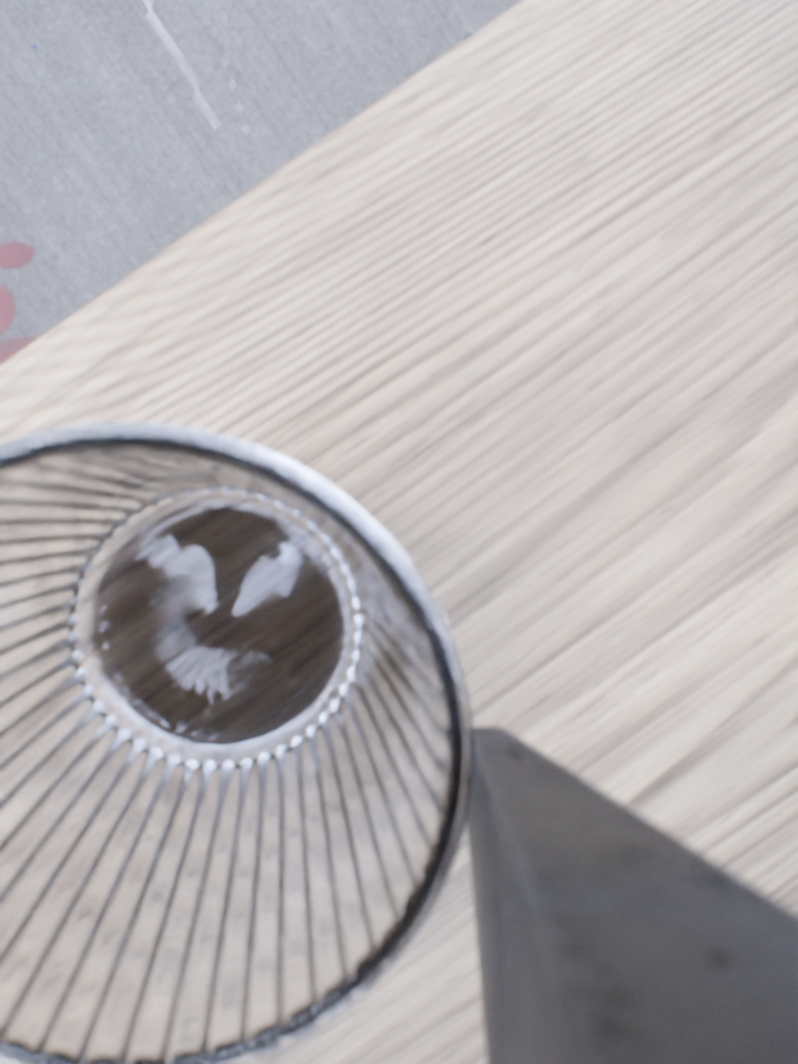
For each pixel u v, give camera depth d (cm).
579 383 18.9
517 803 8.1
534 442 18.9
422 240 18.2
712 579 19.6
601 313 18.7
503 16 18.0
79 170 77.6
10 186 77.1
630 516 19.3
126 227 78.5
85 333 17.7
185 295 17.9
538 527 19.1
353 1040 19.9
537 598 19.3
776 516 19.6
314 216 17.9
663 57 18.3
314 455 18.4
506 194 18.3
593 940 5.3
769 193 18.9
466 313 18.5
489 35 17.9
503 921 7.4
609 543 19.3
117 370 17.9
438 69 17.9
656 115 18.4
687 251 18.8
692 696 19.9
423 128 18.0
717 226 18.8
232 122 78.5
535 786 8.7
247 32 77.8
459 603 19.1
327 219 18.0
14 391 17.7
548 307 18.6
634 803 20.0
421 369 18.5
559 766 9.5
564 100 18.2
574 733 19.7
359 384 18.4
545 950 5.2
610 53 18.2
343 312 18.2
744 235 18.9
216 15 77.4
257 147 78.9
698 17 18.3
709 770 20.1
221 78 78.0
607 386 18.9
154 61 77.3
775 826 20.4
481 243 18.3
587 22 18.1
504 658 19.3
